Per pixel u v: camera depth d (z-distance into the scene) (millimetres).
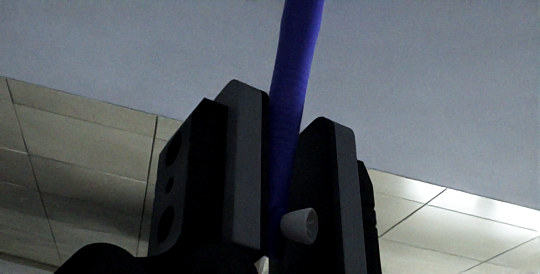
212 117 131
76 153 2521
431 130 205
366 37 168
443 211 2401
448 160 221
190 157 123
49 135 2407
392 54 172
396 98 192
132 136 2281
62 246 3944
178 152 134
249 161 124
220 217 119
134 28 183
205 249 107
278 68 143
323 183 135
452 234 2599
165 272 107
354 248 126
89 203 3066
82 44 195
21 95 2141
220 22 173
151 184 2680
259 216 118
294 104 139
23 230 3774
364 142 220
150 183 2672
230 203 118
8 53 208
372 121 207
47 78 219
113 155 2470
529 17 149
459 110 191
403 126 206
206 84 204
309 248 131
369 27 164
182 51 189
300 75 142
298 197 142
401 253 2921
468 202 2289
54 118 2261
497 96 181
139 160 2469
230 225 115
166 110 225
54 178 2833
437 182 239
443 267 3004
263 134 129
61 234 3687
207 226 116
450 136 206
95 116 2187
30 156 2643
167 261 108
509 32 155
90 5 176
